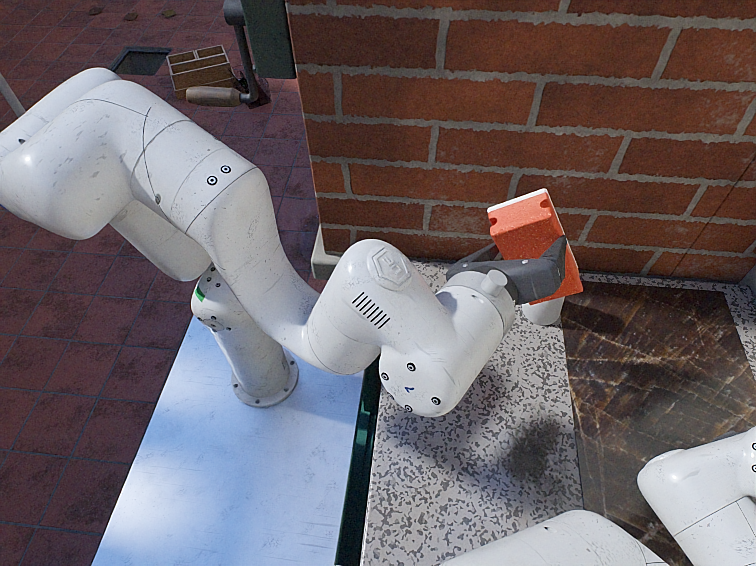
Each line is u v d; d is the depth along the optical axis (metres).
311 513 0.818
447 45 0.624
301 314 0.484
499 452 0.711
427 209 0.849
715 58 0.600
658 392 0.757
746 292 0.864
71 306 1.923
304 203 2.230
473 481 0.688
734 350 0.796
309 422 0.909
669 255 0.870
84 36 3.160
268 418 0.915
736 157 0.703
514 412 0.745
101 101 0.411
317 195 0.853
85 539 1.436
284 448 0.882
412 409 0.421
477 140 0.729
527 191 0.793
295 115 2.621
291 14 0.616
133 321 1.877
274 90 2.759
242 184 0.416
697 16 0.566
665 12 0.566
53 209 0.392
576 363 0.789
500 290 0.455
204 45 3.062
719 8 0.557
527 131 0.708
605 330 0.823
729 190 0.748
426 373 0.391
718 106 0.647
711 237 0.826
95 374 1.748
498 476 0.691
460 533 0.650
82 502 1.497
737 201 0.762
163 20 3.262
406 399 0.419
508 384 0.772
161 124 0.415
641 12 0.569
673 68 0.615
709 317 0.834
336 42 0.637
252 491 0.840
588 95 0.655
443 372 0.390
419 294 0.409
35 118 0.478
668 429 0.723
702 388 0.759
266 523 0.810
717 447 0.460
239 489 0.842
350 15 0.609
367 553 0.638
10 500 1.504
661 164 0.726
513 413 0.744
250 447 0.884
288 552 0.784
